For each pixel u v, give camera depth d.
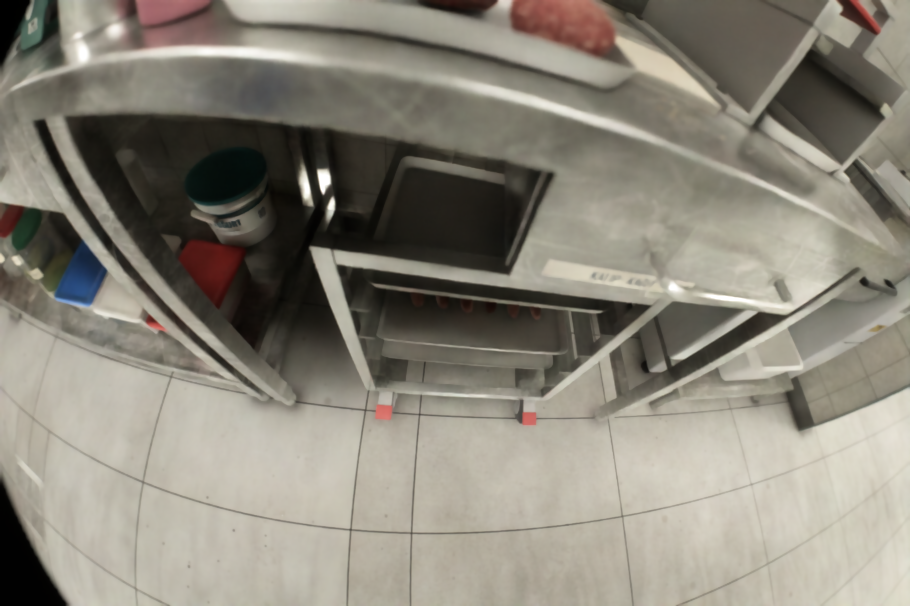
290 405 0.738
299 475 0.653
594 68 0.175
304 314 0.890
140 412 0.544
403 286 0.455
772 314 0.482
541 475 0.849
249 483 0.593
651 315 0.466
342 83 0.134
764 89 0.268
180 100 0.119
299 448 0.689
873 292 0.800
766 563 0.827
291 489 0.627
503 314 0.694
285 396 0.679
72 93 0.081
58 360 0.443
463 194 0.606
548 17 0.166
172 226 0.699
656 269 0.288
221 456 0.597
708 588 0.748
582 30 0.172
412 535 0.666
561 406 0.990
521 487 0.814
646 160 0.183
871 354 0.984
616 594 0.697
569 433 0.946
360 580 0.565
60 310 0.414
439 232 0.534
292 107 0.139
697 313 0.923
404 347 0.673
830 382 1.135
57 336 0.470
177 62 0.103
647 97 0.219
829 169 0.329
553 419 0.958
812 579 0.806
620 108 0.184
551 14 0.165
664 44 0.391
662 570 0.762
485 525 0.731
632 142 0.173
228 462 0.597
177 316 0.376
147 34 0.100
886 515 1.058
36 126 0.088
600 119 0.164
